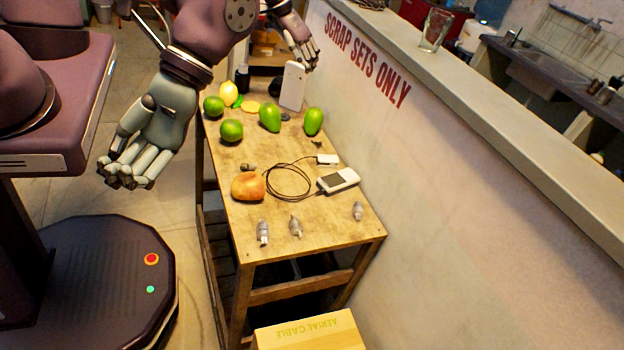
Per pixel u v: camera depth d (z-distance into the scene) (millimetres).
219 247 1522
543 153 515
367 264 948
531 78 2270
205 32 367
